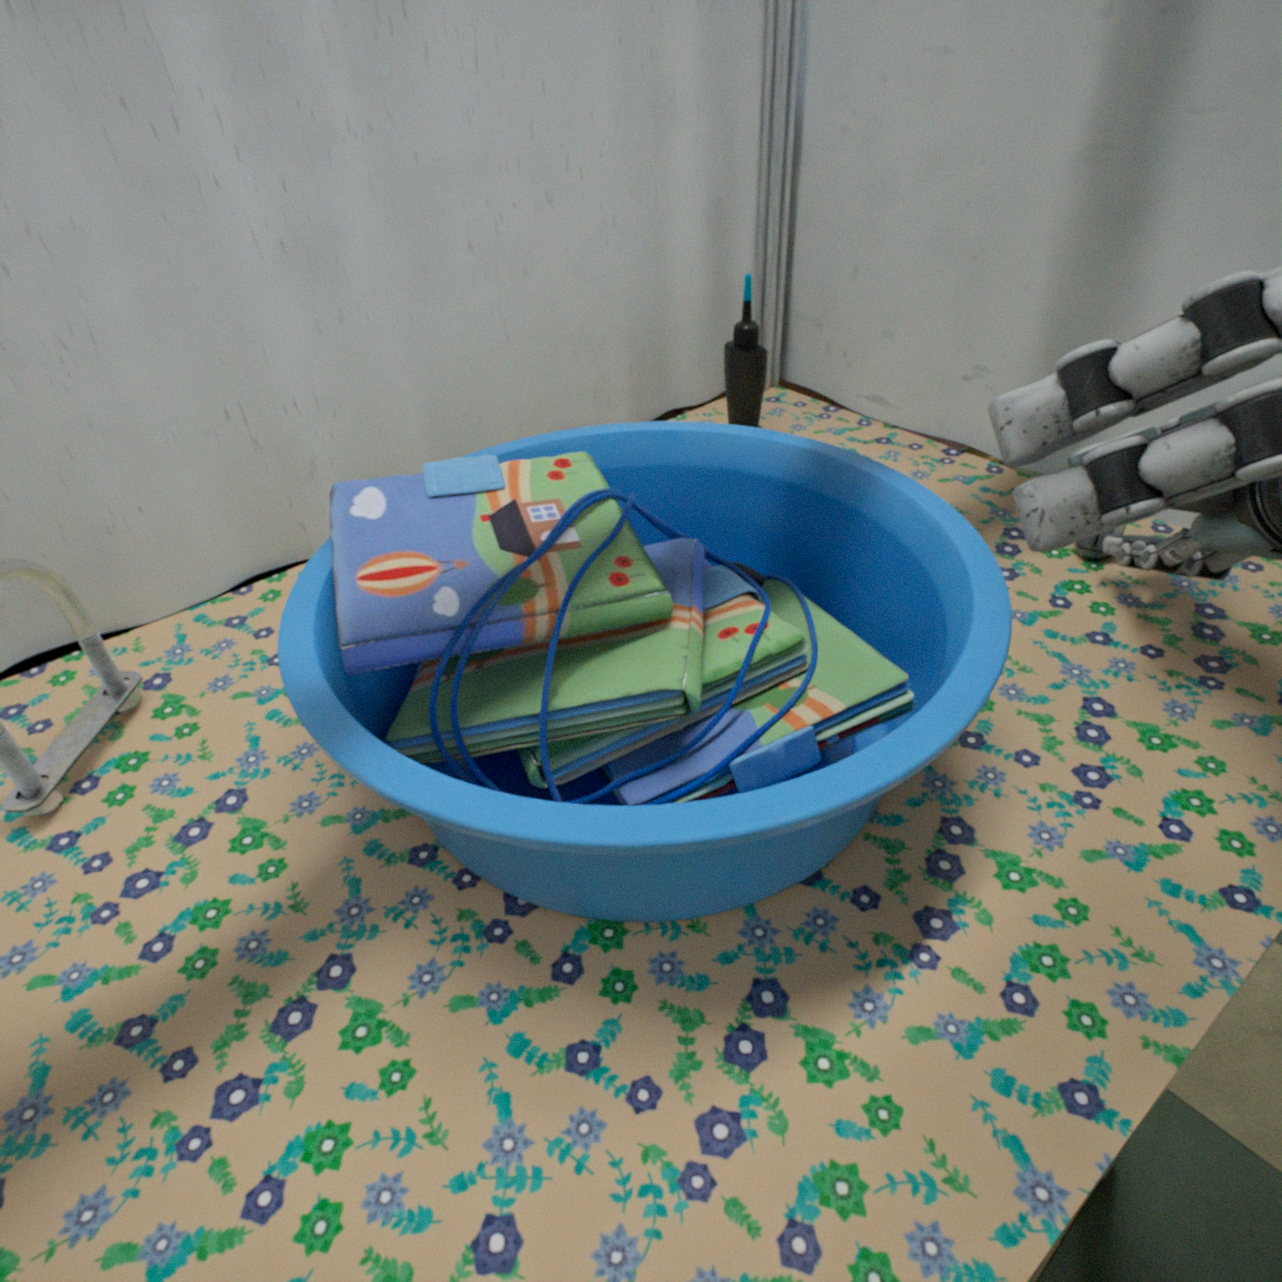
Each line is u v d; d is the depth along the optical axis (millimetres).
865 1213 312
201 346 568
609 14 641
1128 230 610
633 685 387
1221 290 202
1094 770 469
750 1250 305
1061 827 440
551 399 773
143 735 528
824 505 540
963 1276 297
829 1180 320
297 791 485
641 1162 328
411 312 656
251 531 646
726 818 312
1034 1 597
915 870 424
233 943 410
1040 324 678
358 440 667
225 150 527
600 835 309
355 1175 330
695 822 311
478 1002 380
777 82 737
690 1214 314
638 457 579
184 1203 326
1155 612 575
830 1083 347
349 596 399
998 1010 367
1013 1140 328
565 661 422
